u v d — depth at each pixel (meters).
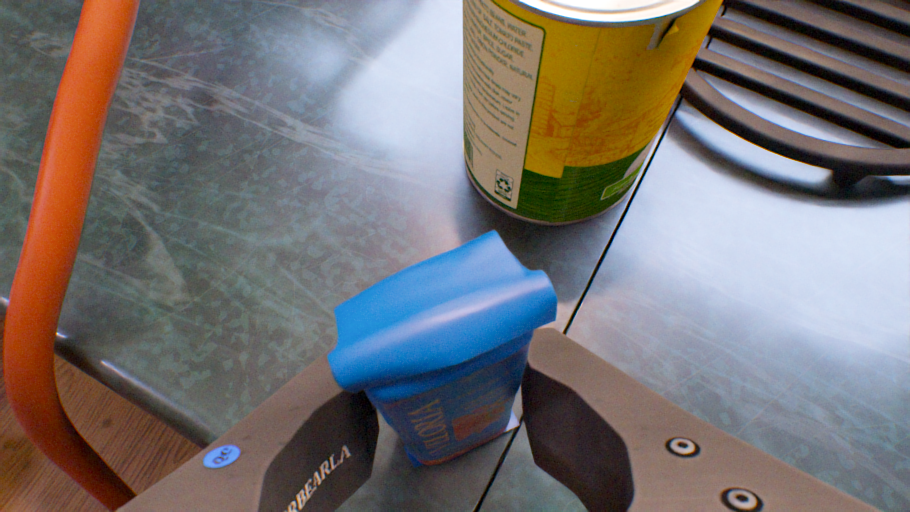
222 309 0.222
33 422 0.223
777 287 0.219
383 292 0.103
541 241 0.230
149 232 0.236
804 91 0.234
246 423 0.115
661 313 0.216
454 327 0.095
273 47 0.276
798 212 0.232
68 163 0.186
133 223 0.238
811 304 0.216
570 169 0.197
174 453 0.988
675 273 0.222
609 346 0.211
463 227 0.233
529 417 0.135
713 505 0.083
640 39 0.146
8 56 0.278
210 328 0.219
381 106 0.259
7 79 0.272
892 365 0.206
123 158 0.252
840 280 0.219
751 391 0.203
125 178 0.247
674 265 0.224
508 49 0.160
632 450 0.097
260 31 0.280
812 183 0.237
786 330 0.212
